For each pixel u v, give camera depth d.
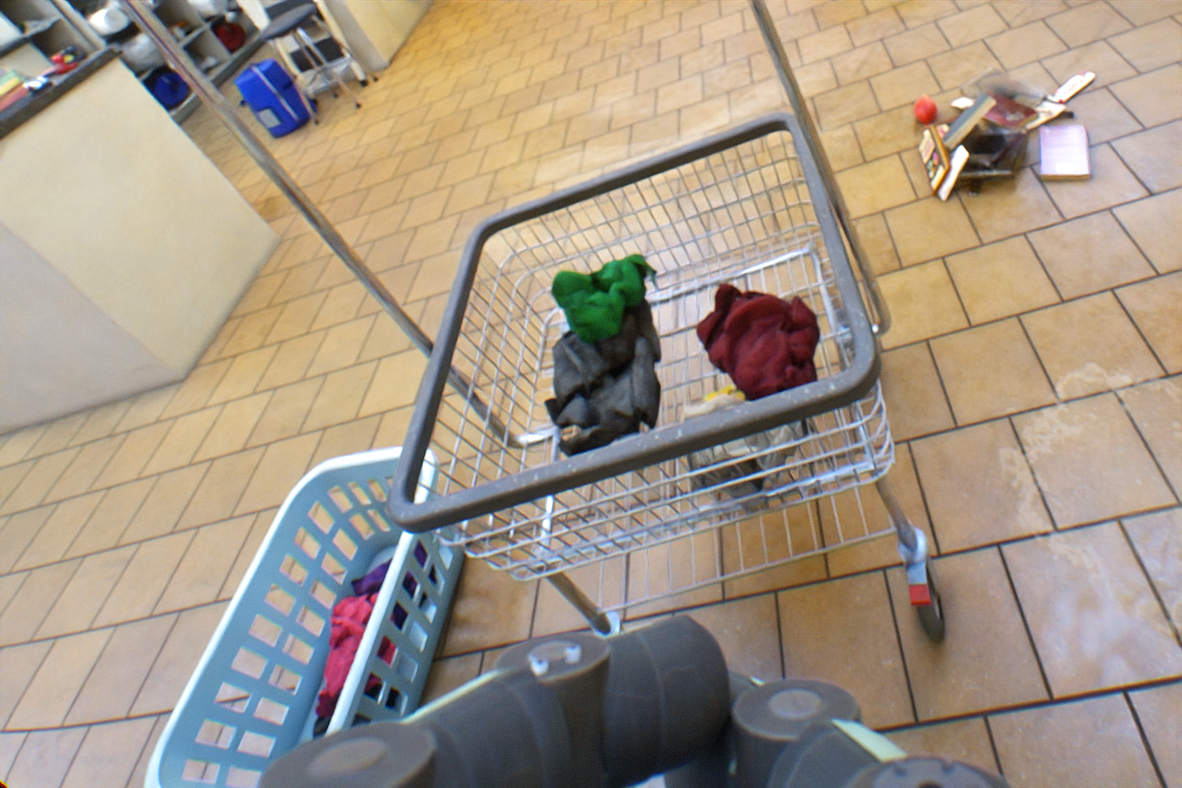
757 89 2.647
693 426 0.864
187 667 1.563
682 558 1.363
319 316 2.495
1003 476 1.270
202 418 2.268
